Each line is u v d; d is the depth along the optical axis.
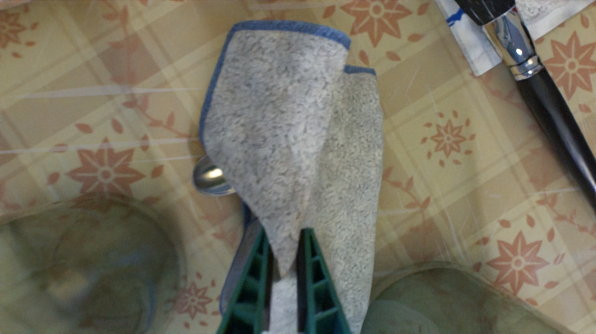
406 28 0.195
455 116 0.201
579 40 0.205
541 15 0.197
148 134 0.186
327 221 0.148
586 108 0.209
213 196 0.192
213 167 0.181
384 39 0.194
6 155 0.181
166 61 0.185
